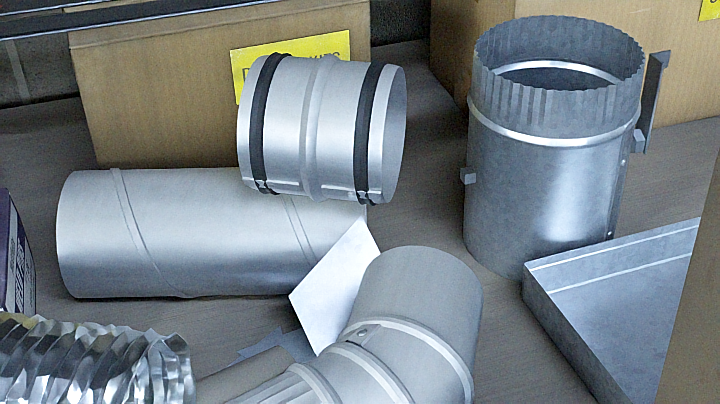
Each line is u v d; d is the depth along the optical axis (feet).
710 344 1.180
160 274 2.174
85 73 2.233
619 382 2.071
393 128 2.201
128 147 2.389
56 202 2.718
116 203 2.166
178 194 2.176
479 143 2.232
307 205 2.150
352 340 1.527
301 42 2.369
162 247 2.147
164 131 2.397
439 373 1.505
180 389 1.613
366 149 1.891
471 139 2.281
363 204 2.047
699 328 1.197
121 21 2.269
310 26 2.356
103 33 2.234
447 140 2.932
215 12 2.316
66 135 3.029
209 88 2.367
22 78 3.347
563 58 2.402
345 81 1.935
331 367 1.471
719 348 1.163
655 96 2.312
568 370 2.107
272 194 2.167
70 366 1.376
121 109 2.319
